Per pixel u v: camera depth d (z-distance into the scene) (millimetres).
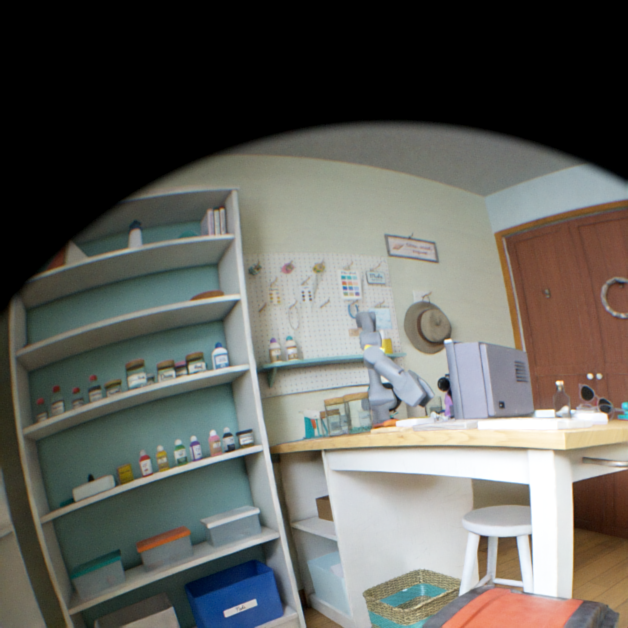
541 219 1685
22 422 955
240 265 1169
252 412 1471
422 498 1710
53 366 1096
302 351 1689
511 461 822
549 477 739
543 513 783
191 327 1378
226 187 961
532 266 1976
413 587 1756
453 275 1980
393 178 1532
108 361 1234
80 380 1193
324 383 1802
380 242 1681
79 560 1421
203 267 1286
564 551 806
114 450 1382
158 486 1539
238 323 1320
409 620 1454
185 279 1268
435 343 2034
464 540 1902
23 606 1061
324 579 1838
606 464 756
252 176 1177
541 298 2064
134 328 1154
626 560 2079
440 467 1002
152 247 952
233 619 1636
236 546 1552
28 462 1016
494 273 2123
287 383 1707
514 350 1098
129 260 974
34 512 1064
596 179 1245
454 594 1545
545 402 2430
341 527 1546
